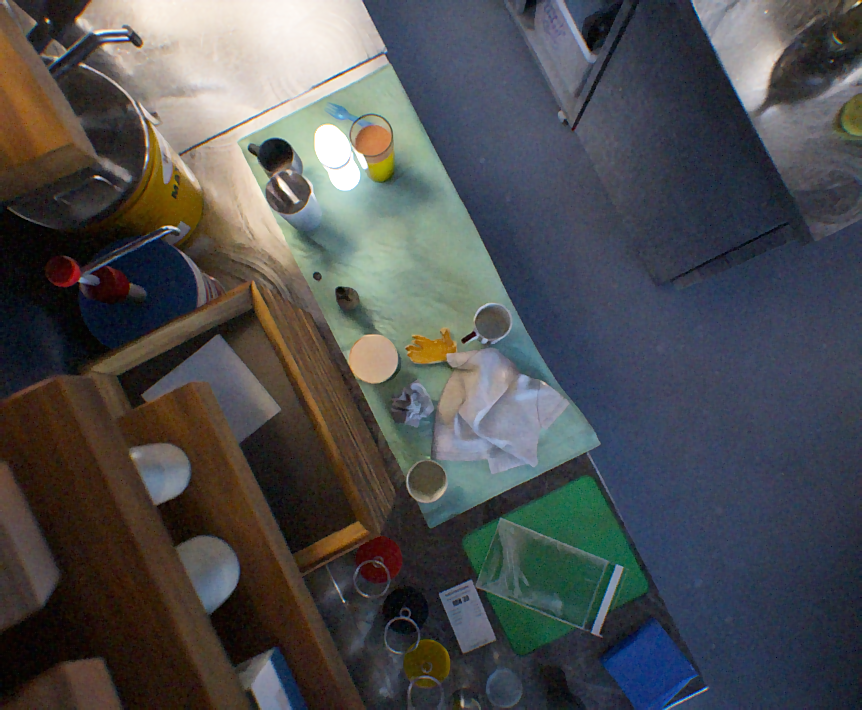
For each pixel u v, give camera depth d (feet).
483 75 6.829
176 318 2.592
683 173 4.809
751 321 6.677
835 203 3.755
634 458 6.637
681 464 6.627
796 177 3.765
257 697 1.517
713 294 6.694
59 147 1.823
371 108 3.817
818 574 6.560
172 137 3.833
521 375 3.651
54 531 1.155
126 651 1.145
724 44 3.804
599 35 5.770
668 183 5.105
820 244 6.699
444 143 6.805
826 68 3.788
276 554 1.775
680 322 6.688
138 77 3.851
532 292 6.725
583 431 3.709
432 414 3.736
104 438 1.217
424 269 3.774
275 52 3.845
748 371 6.656
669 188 5.129
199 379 2.695
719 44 3.805
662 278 6.099
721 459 6.623
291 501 2.675
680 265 5.604
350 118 3.775
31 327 2.785
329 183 3.804
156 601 1.147
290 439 2.686
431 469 3.697
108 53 3.859
